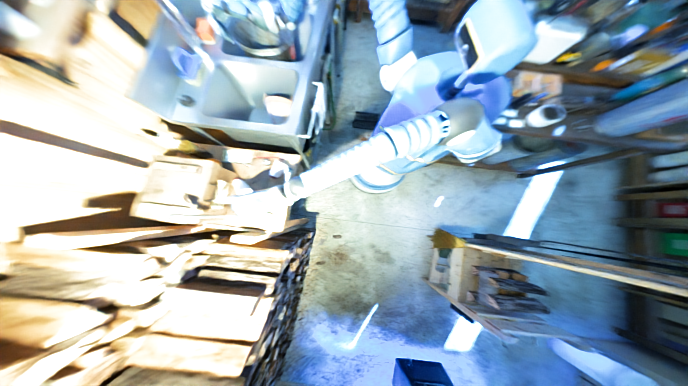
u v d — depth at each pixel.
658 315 1.317
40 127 0.434
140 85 0.543
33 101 0.417
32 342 0.303
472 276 1.045
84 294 0.367
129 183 0.639
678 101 0.664
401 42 0.491
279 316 0.745
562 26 0.729
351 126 1.619
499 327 0.783
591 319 1.449
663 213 1.395
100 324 0.398
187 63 0.630
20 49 0.343
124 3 0.533
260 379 0.619
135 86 0.532
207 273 0.550
